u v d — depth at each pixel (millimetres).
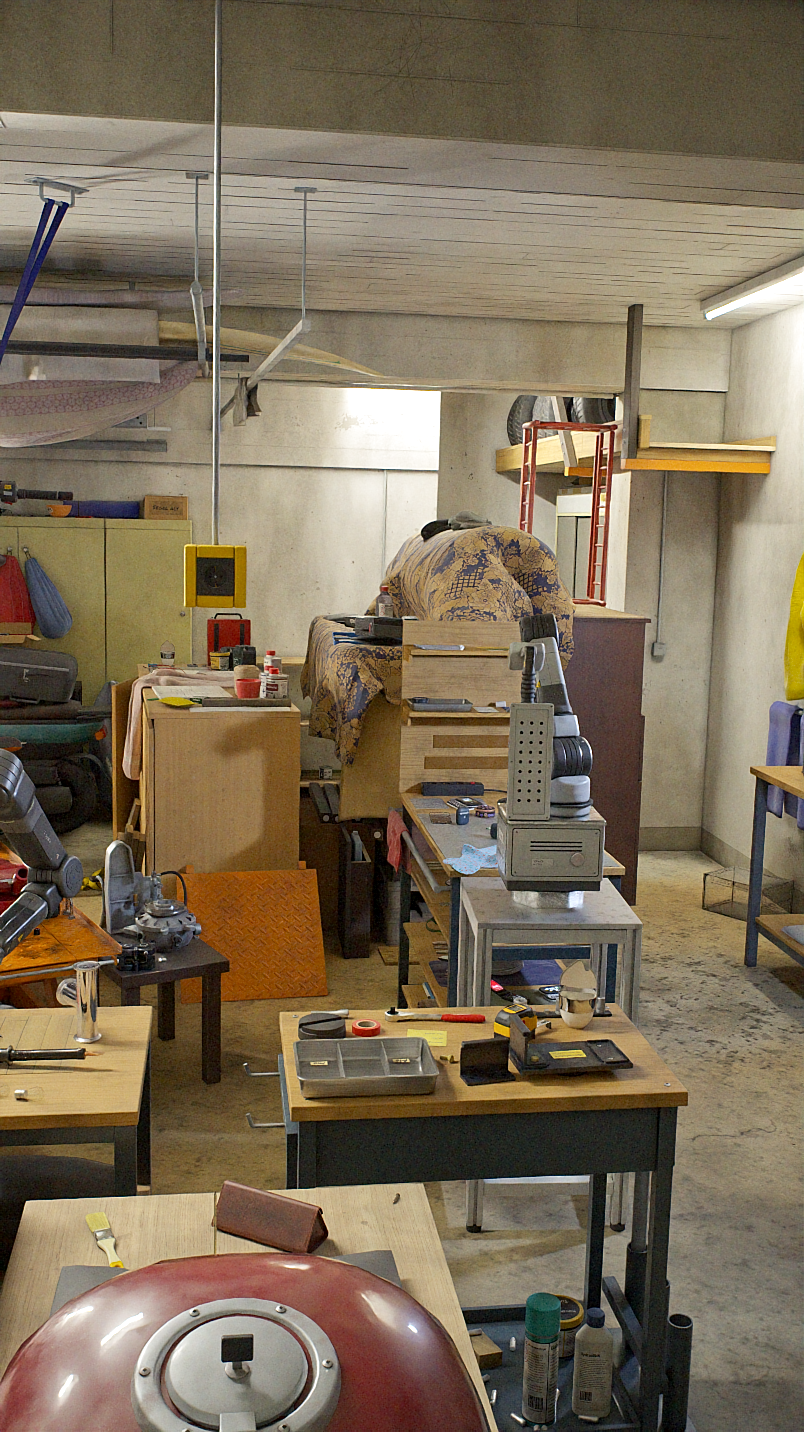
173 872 4532
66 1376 1091
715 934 6023
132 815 6259
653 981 5377
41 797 7368
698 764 7509
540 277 5787
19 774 2717
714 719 7371
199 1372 1058
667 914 6318
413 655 4792
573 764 3429
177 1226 1975
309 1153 2265
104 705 8058
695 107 2660
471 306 6605
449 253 5316
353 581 8869
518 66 2602
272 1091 4255
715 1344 2980
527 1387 2464
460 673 4825
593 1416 2485
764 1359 2929
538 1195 3632
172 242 5231
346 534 8818
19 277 6079
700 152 2675
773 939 5383
